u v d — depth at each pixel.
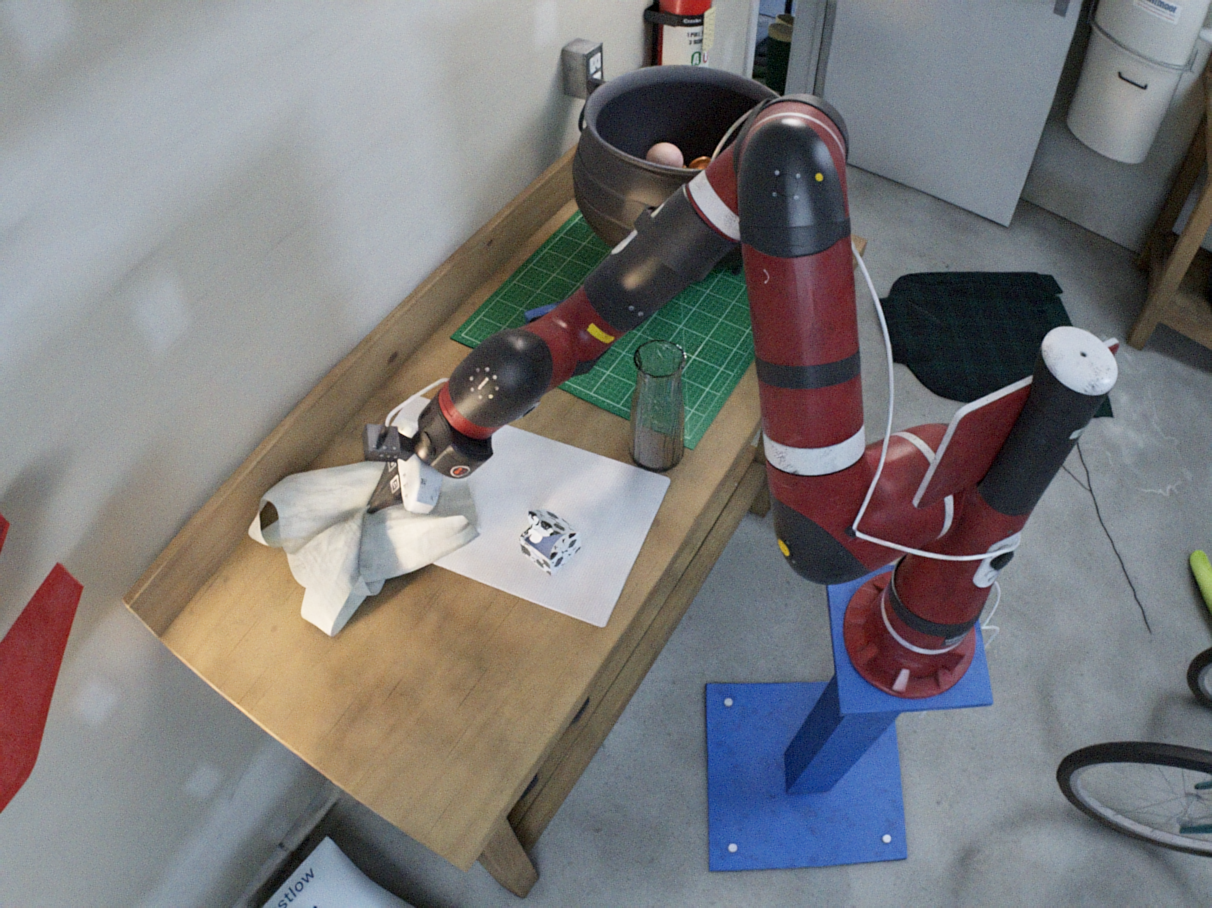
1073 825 1.707
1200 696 1.815
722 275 1.508
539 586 1.147
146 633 1.100
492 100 1.314
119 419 0.917
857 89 2.932
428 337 1.418
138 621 1.075
